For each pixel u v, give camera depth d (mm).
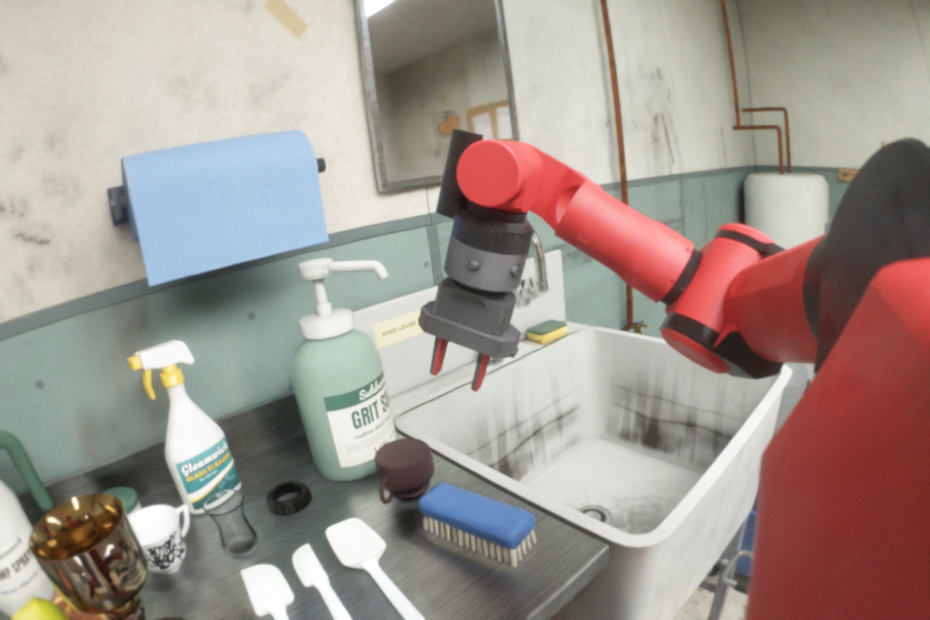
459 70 1024
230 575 549
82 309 636
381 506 680
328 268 701
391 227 993
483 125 1091
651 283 465
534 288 1271
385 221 985
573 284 1412
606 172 1453
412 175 990
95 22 560
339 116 882
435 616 478
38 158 553
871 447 67
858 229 187
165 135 684
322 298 723
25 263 566
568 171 525
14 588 395
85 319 642
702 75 1861
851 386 88
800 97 2077
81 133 592
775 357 353
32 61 506
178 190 588
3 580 384
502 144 449
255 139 670
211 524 653
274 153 673
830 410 92
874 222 173
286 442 886
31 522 573
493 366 1130
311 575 534
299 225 712
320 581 528
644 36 1526
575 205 472
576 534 578
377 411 744
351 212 932
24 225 556
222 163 625
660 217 1708
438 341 592
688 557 686
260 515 674
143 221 563
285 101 808
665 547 582
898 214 154
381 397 755
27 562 427
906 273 94
